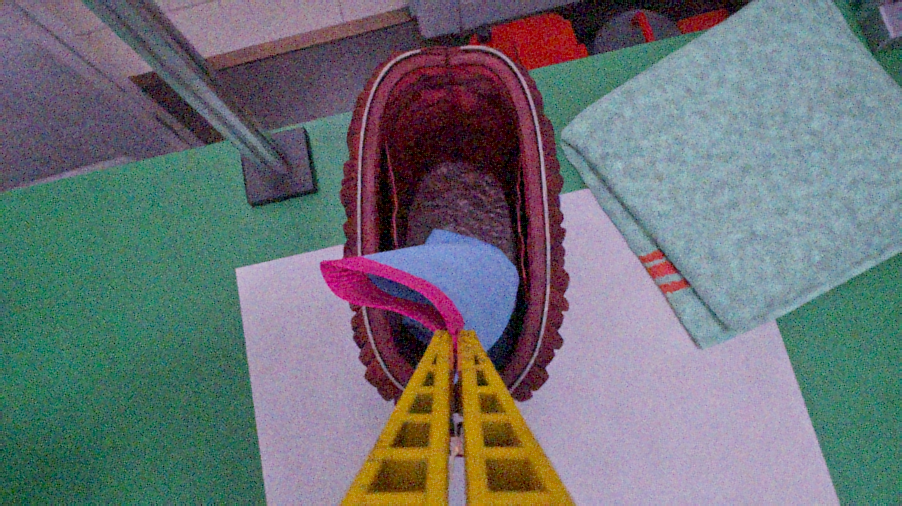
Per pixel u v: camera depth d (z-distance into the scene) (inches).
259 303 19.59
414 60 15.37
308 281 19.64
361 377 18.82
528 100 14.51
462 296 8.29
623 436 17.88
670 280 18.23
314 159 20.62
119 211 20.69
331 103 52.50
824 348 18.06
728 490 17.35
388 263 8.98
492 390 4.94
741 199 18.01
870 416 17.55
